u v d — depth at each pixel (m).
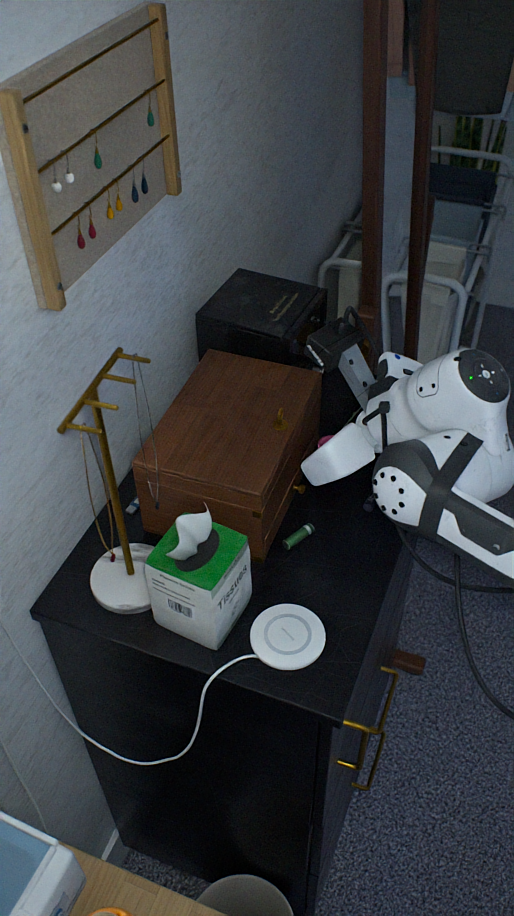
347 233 2.043
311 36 1.518
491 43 1.636
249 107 1.322
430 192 2.180
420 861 1.646
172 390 1.316
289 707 0.924
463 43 1.656
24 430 0.933
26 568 1.016
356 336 1.024
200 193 1.226
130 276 1.082
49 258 0.841
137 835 1.528
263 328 1.168
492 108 1.734
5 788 1.109
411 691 1.930
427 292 1.853
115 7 0.890
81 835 1.428
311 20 1.496
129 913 0.843
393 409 0.954
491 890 1.602
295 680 0.938
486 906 1.581
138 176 1.009
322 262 2.010
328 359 1.005
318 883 1.384
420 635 2.045
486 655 1.998
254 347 1.190
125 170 0.951
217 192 1.286
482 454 0.878
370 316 1.310
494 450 0.882
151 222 1.100
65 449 1.034
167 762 1.210
